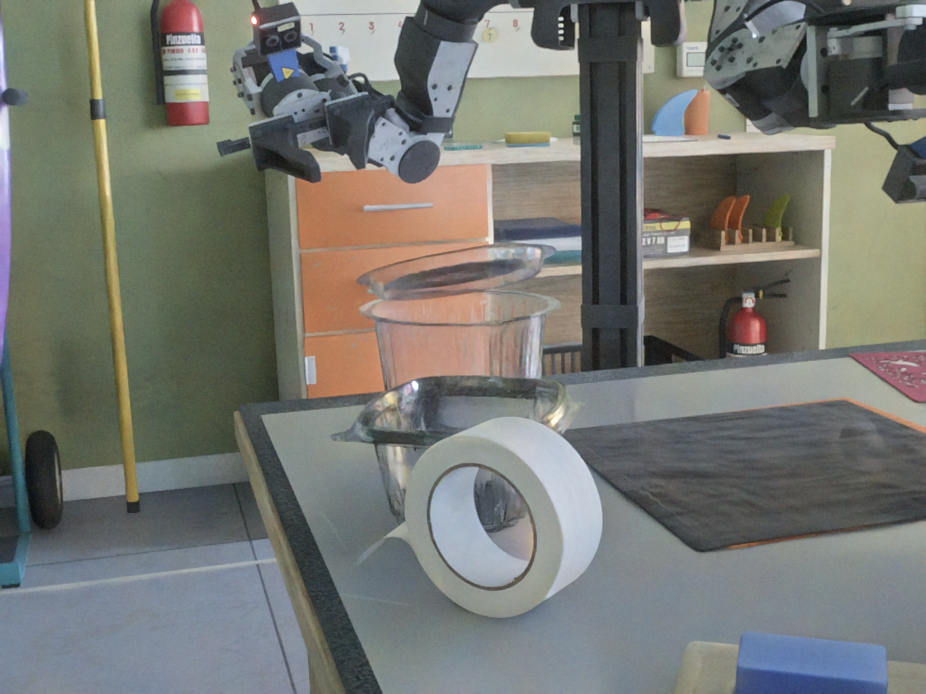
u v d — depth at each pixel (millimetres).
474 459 542
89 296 3135
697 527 653
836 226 3686
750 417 864
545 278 3432
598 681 491
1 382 2821
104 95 3048
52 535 2957
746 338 3251
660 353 3443
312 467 787
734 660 462
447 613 560
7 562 2718
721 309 3602
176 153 3124
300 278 2771
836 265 3713
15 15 2955
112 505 3167
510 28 3280
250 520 3026
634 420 874
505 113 3338
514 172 3347
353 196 2748
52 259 3092
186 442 3279
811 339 3209
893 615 541
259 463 811
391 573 609
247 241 3217
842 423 841
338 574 610
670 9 1188
